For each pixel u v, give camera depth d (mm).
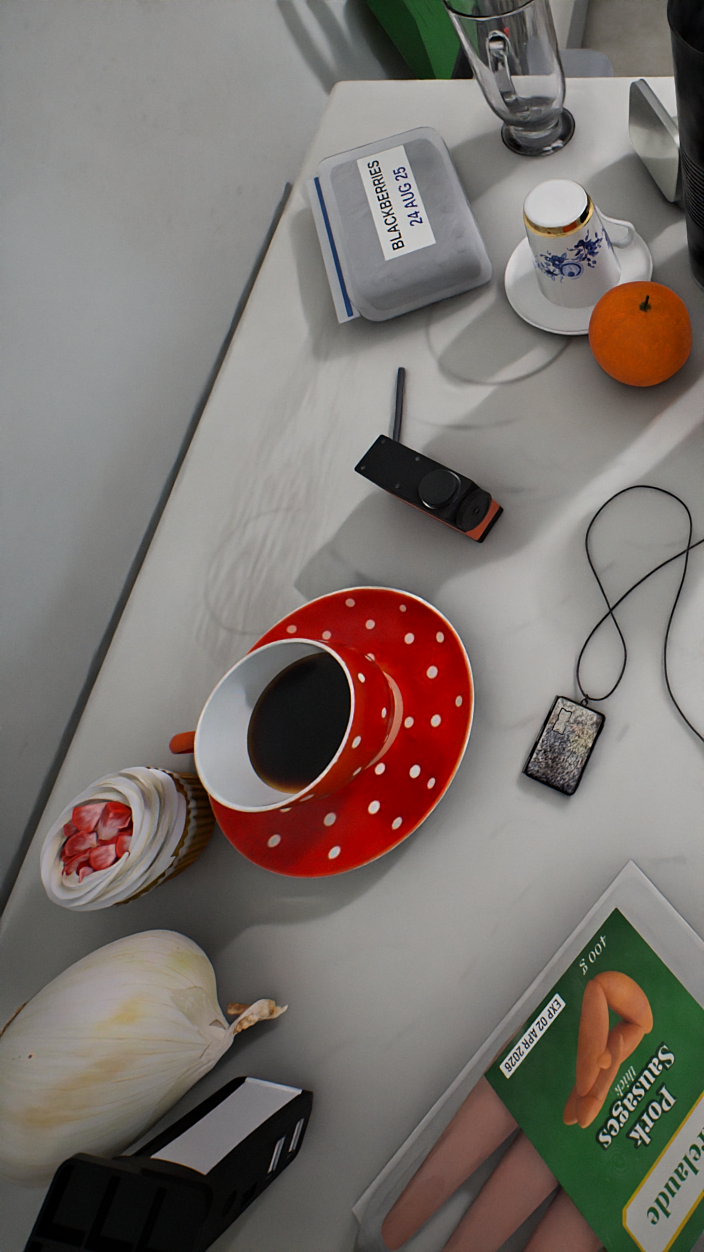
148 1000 274
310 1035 316
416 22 783
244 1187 258
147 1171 233
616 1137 272
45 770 441
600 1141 272
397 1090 306
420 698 369
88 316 466
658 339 410
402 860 346
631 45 1936
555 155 565
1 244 410
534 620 397
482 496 380
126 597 499
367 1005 320
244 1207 260
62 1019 261
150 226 515
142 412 510
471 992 321
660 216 531
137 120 503
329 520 429
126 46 493
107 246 480
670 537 416
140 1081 262
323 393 471
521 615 398
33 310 430
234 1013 311
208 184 571
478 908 336
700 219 423
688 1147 270
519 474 438
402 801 345
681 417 452
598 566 410
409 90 608
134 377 503
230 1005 315
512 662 387
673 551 412
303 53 695
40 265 433
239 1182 255
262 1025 319
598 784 358
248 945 332
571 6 1828
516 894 338
